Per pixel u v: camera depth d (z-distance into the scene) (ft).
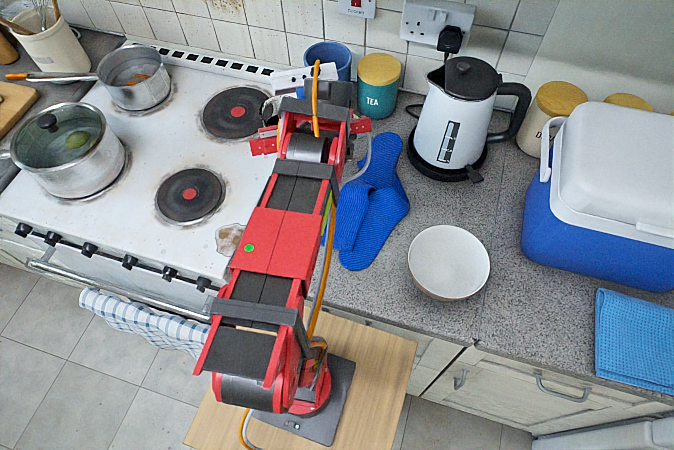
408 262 2.527
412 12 2.870
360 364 2.509
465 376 3.212
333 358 2.482
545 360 2.446
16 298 5.879
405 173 3.141
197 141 3.419
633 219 2.107
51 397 5.207
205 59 3.816
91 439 4.961
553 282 2.683
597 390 2.797
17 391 5.249
